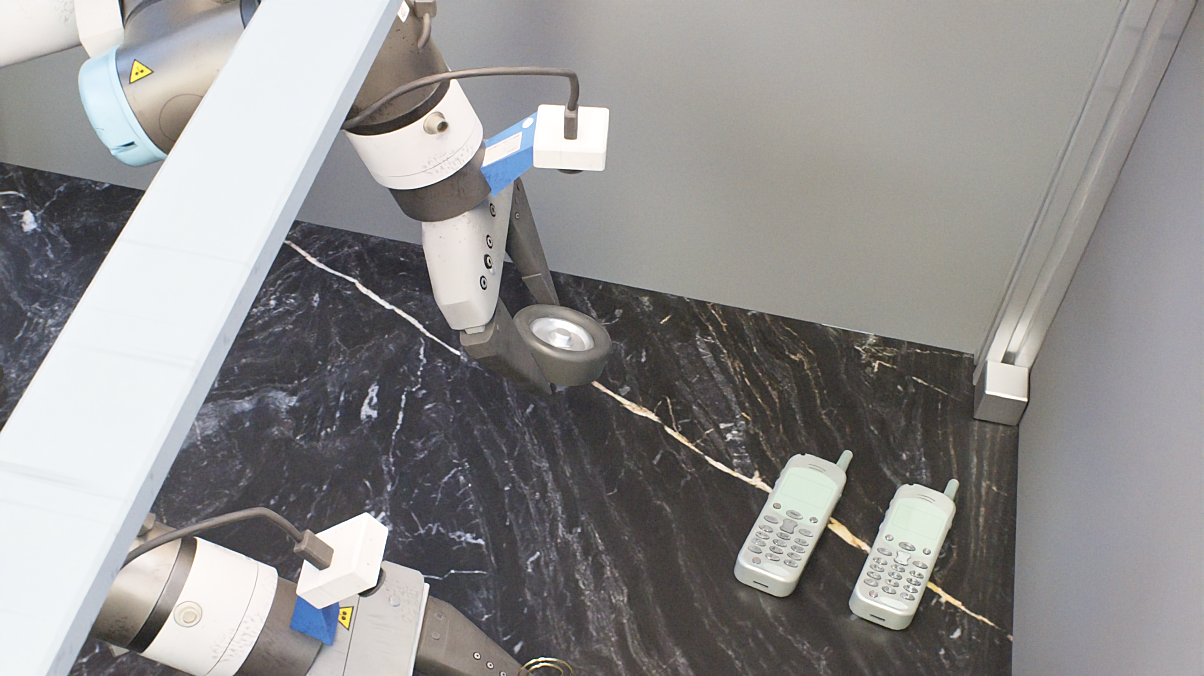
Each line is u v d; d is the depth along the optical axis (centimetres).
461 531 131.7
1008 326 143.3
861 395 146.6
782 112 136.5
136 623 80.1
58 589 38.0
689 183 143.4
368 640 86.0
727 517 135.6
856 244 145.0
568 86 138.3
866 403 146.0
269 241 47.2
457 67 138.8
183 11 86.9
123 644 81.2
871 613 129.1
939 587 133.0
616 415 141.9
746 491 137.7
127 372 42.7
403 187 91.3
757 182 142.0
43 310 143.1
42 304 143.6
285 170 48.7
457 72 84.9
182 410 42.5
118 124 85.3
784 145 138.8
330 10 54.3
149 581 79.9
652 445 140.0
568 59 136.4
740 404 144.4
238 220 47.0
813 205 142.7
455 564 129.4
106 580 39.4
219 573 81.7
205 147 49.0
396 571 90.0
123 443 41.1
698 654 126.1
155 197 47.3
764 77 134.4
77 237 149.7
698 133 139.4
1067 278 138.4
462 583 128.3
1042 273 139.7
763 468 139.6
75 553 38.7
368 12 54.5
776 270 148.6
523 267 104.8
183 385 42.6
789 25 130.5
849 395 146.5
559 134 90.9
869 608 128.8
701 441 140.9
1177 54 121.0
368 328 145.8
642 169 143.1
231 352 142.1
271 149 49.3
